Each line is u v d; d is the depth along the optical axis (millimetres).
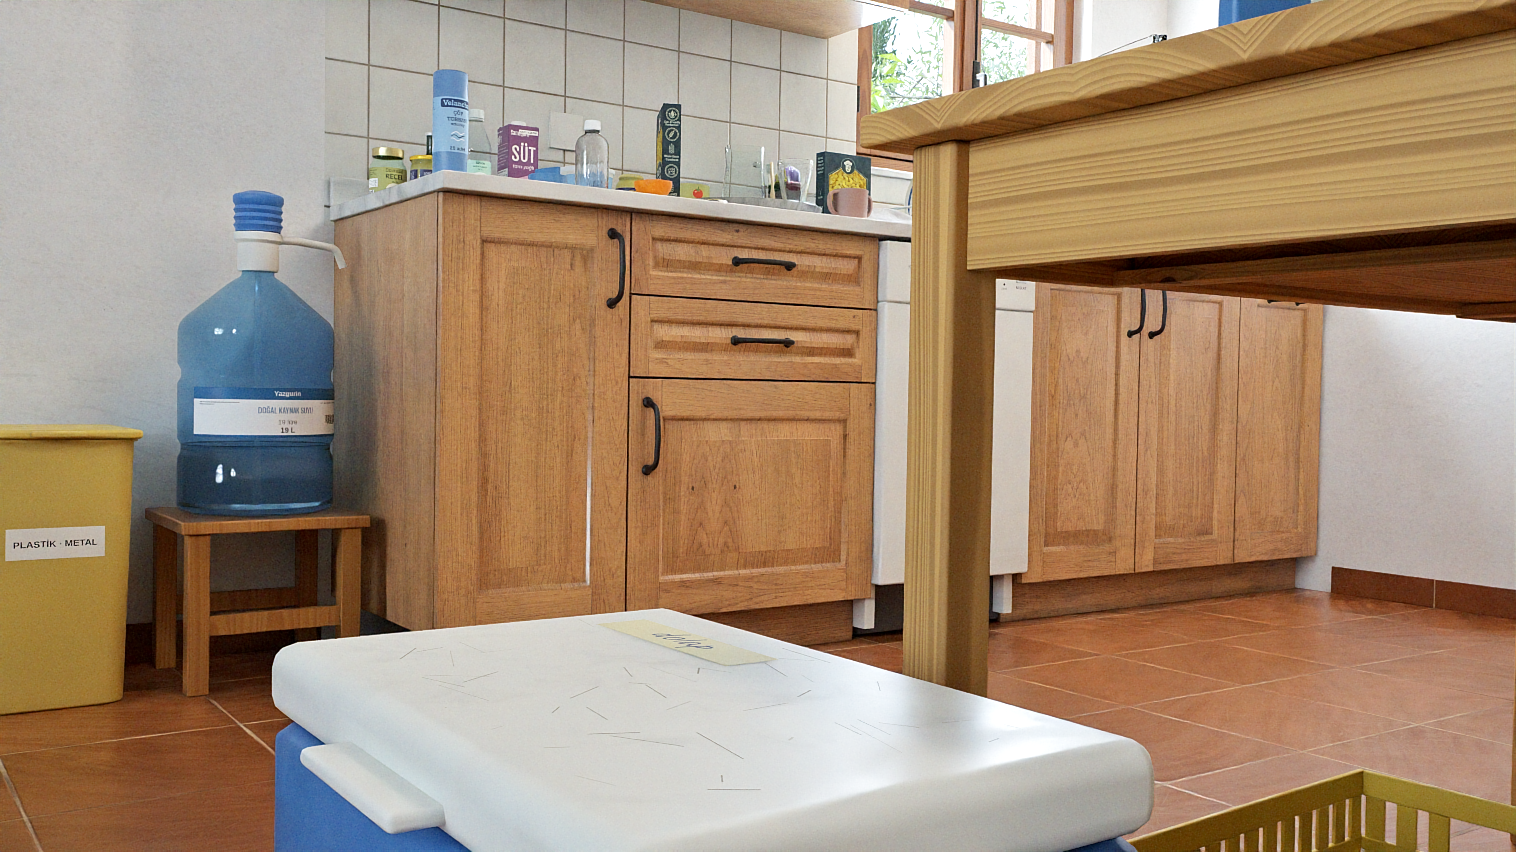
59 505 2162
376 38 2779
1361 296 1380
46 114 2437
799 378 2713
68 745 1969
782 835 529
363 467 2591
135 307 2531
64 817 1647
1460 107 720
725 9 3192
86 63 2472
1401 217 747
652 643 887
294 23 2683
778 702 725
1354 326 3709
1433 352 3529
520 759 606
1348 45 736
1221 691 2462
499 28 2934
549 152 3012
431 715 684
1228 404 3528
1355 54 755
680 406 2552
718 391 2601
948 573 1029
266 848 1546
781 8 3176
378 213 2520
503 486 2348
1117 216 909
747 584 2655
